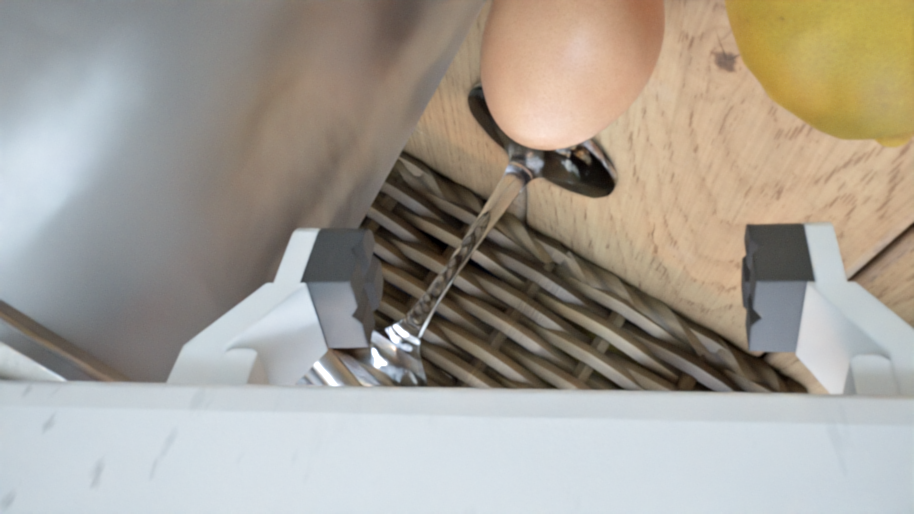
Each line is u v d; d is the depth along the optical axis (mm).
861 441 123
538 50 221
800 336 165
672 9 253
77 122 185
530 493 123
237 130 204
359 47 225
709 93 278
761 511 117
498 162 435
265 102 208
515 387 457
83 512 129
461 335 465
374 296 188
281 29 209
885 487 117
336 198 236
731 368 455
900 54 150
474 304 471
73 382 149
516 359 466
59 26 186
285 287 171
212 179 202
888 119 161
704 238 371
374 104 236
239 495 128
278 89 210
